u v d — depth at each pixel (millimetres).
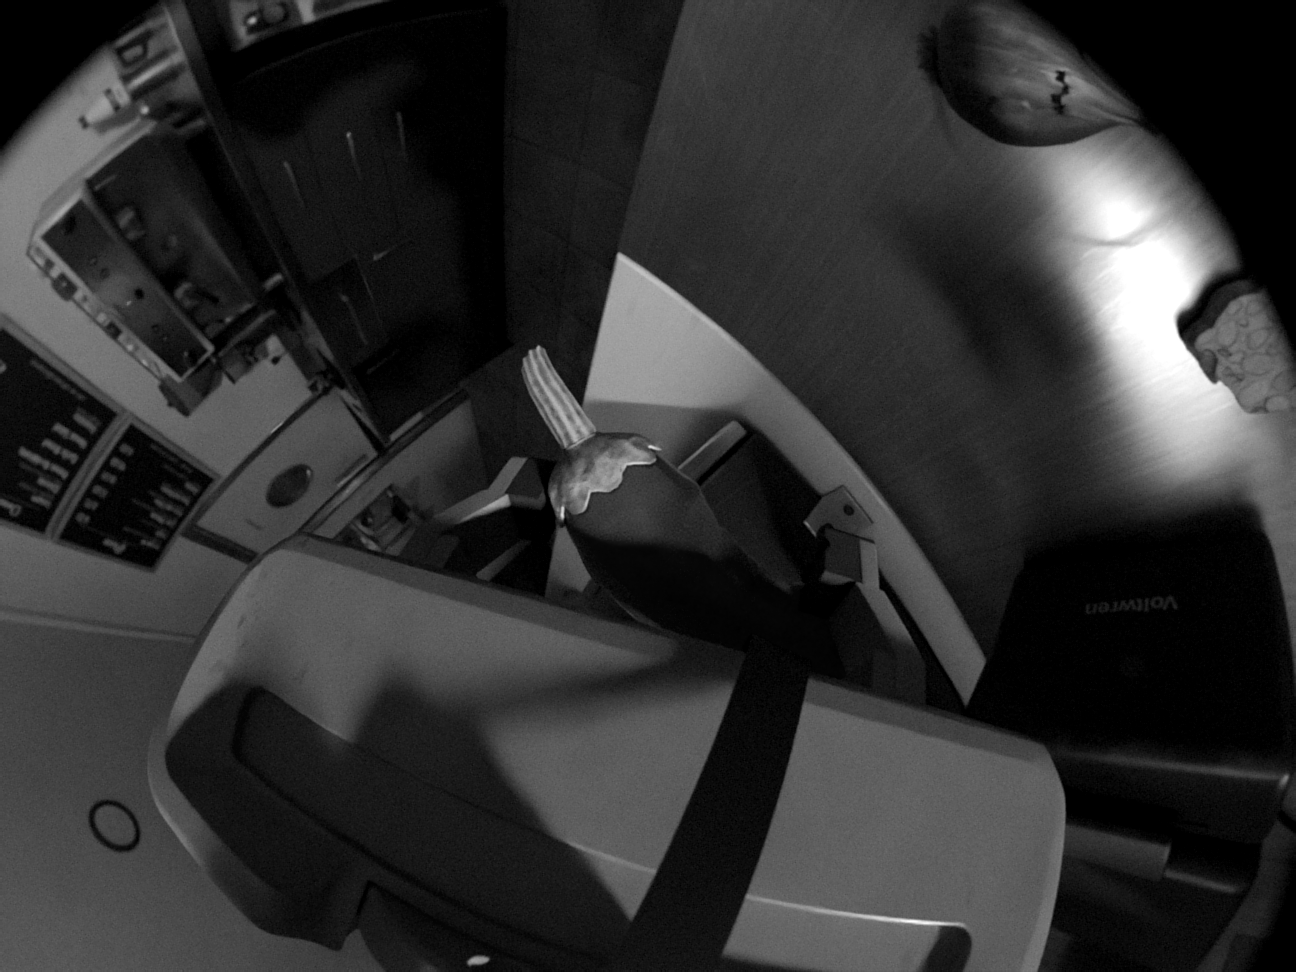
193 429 1307
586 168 832
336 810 60
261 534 2344
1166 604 60
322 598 78
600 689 66
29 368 416
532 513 106
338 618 76
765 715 59
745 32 51
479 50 446
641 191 155
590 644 70
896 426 167
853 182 89
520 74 577
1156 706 53
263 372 1433
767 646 68
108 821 862
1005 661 126
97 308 423
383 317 1212
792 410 215
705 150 114
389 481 3145
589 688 66
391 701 67
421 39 343
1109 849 60
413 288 1201
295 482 6374
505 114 743
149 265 463
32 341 372
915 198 77
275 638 75
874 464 196
